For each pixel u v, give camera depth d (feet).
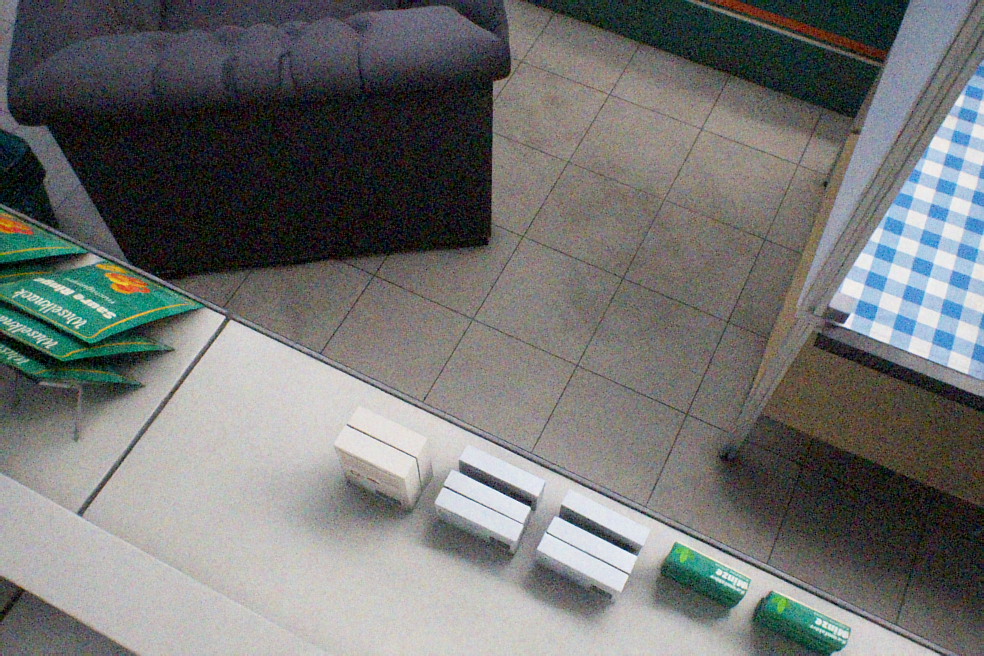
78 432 3.056
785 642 2.779
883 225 5.575
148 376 3.188
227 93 6.017
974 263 5.448
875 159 4.351
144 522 2.934
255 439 3.079
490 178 7.426
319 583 2.847
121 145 6.513
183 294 3.345
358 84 6.107
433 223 7.830
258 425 3.104
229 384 3.178
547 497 2.993
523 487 2.853
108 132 6.387
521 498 2.923
